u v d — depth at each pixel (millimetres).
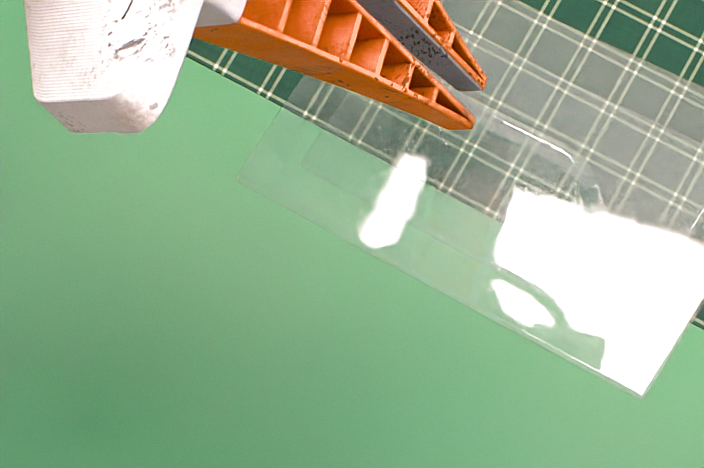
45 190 855
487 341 839
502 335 840
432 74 535
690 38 870
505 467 827
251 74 866
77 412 832
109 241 849
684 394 834
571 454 828
